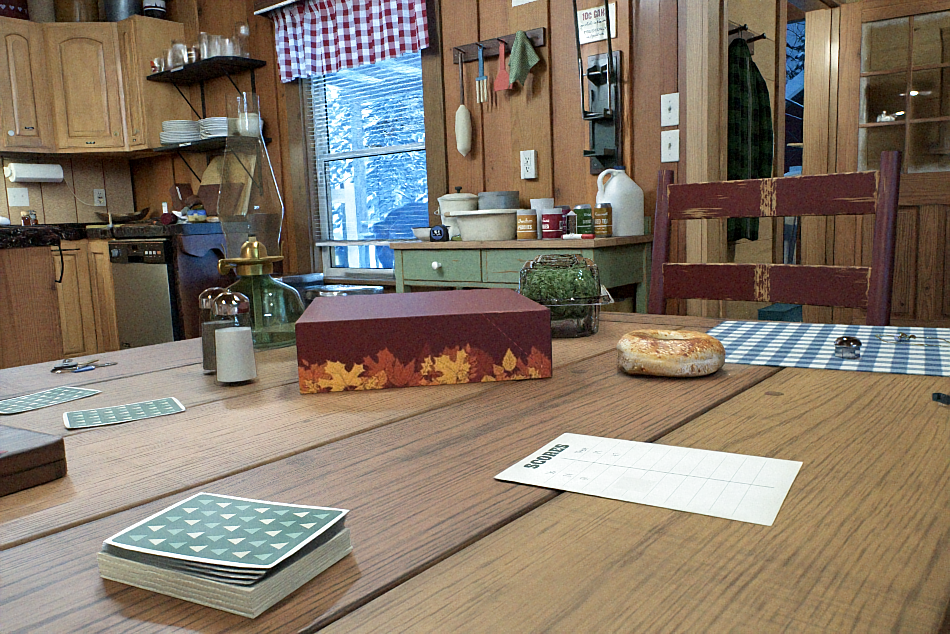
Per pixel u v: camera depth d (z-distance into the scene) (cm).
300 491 42.4
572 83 301.0
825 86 446.2
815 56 448.6
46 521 39.4
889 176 110.9
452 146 341.8
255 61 412.3
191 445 52.2
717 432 50.4
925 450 45.2
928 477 40.8
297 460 48.0
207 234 393.8
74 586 32.1
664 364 66.0
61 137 457.7
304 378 66.3
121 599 30.8
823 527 35.0
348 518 38.3
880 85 507.1
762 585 29.8
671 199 137.6
